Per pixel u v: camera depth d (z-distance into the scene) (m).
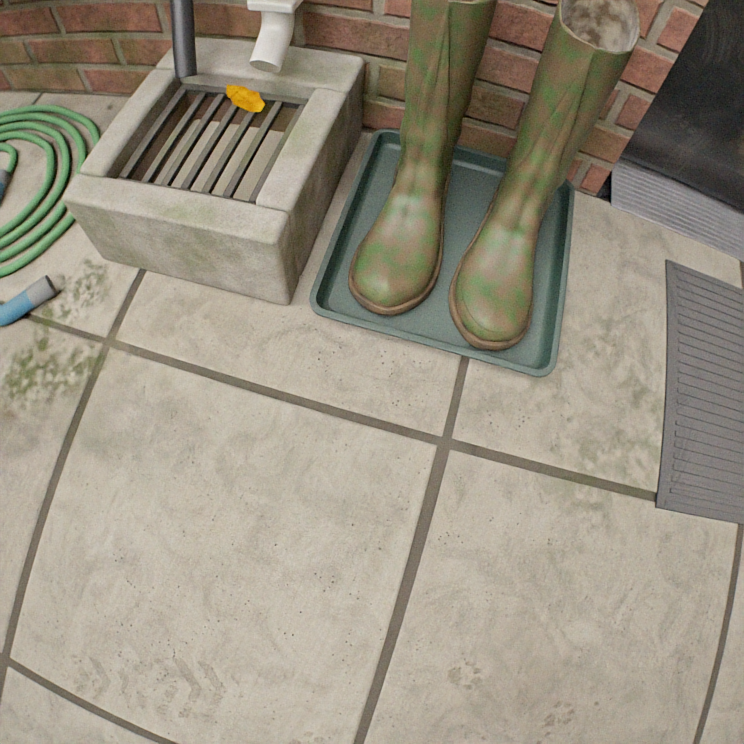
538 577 0.578
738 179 0.737
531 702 0.524
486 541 0.592
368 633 0.551
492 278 0.641
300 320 0.677
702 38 0.544
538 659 0.543
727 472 0.624
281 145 0.615
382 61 0.653
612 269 0.727
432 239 0.659
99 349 0.653
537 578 0.578
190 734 0.495
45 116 0.786
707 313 0.706
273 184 0.562
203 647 0.534
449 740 0.507
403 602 0.566
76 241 0.709
